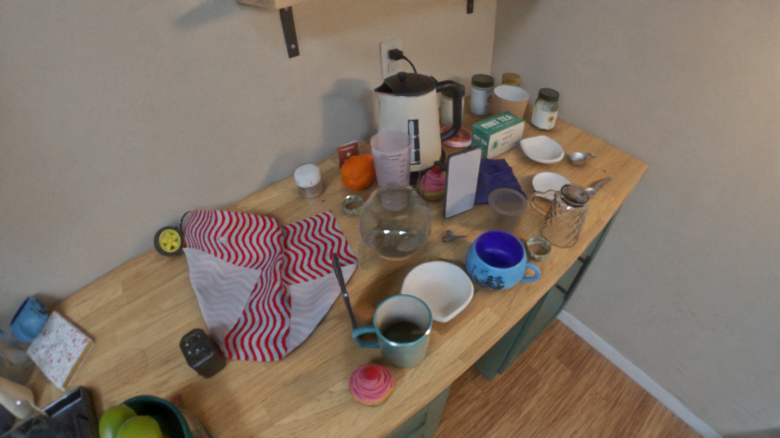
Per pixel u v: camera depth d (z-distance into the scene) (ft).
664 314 3.234
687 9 1.860
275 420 1.433
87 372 1.507
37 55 1.188
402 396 1.523
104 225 1.977
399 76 2.294
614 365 4.146
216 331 1.754
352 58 2.656
